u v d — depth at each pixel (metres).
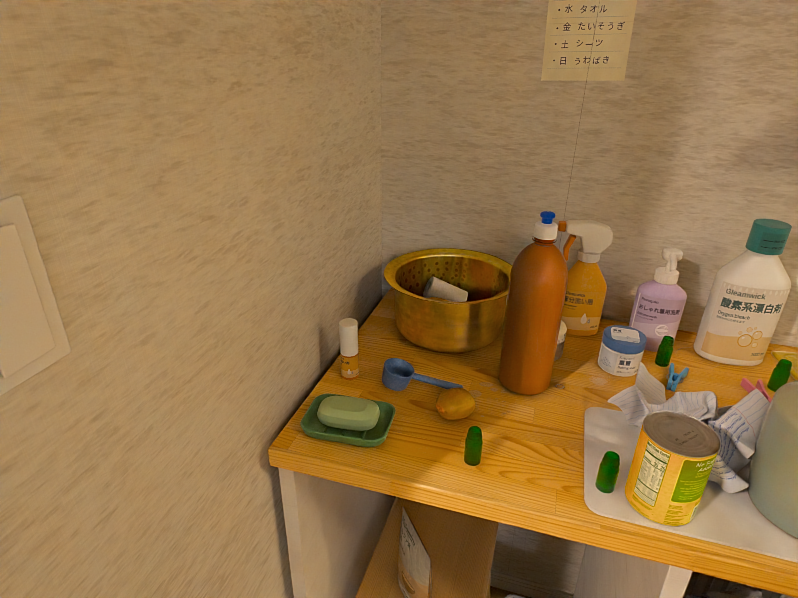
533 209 0.983
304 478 0.775
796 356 0.913
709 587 1.249
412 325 0.901
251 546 0.743
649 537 0.588
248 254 0.625
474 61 0.903
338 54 0.777
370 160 0.968
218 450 0.625
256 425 0.704
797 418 0.553
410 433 0.730
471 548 1.071
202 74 0.504
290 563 0.830
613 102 0.870
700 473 0.561
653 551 0.589
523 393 0.805
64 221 0.386
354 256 0.961
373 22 0.886
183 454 0.562
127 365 0.466
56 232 0.381
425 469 0.671
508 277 0.936
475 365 0.881
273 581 0.832
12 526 0.384
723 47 0.798
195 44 0.489
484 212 1.012
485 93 0.919
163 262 0.490
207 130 0.522
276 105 0.636
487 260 0.999
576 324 0.958
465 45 0.896
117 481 0.476
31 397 0.382
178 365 0.532
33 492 0.396
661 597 0.641
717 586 1.131
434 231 1.058
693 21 0.795
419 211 1.048
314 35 0.700
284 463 0.702
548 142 0.925
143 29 0.430
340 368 0.866
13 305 0.347
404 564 0.953
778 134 0.826
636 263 0.972
